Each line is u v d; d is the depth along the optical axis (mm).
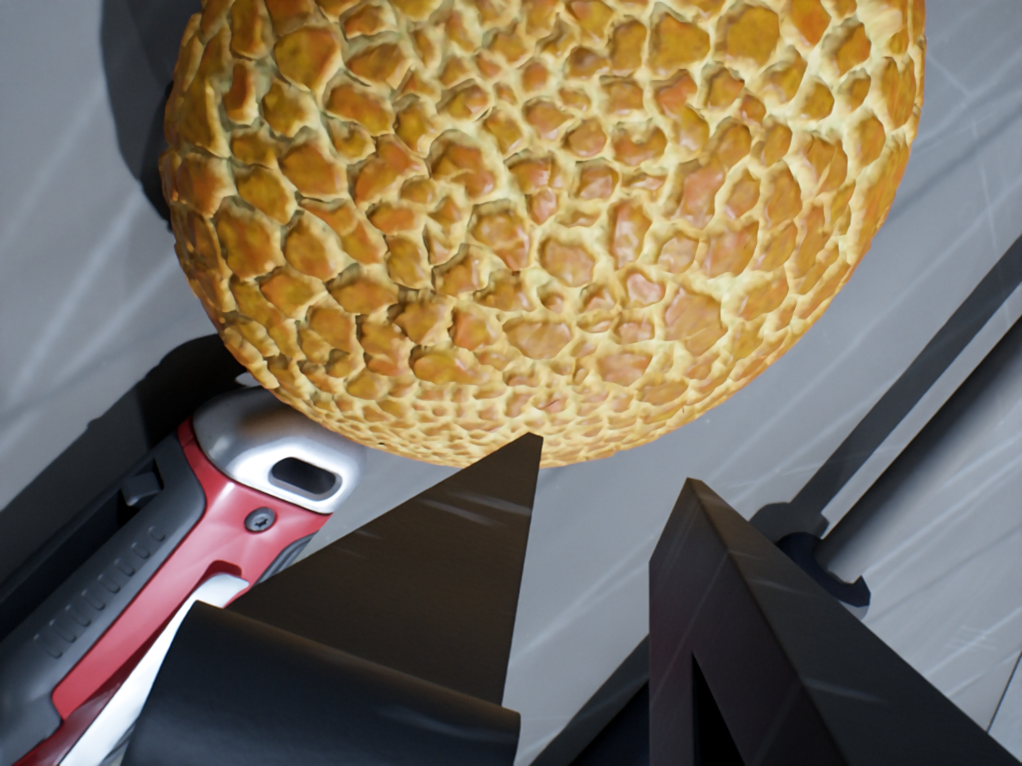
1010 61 309
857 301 332
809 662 132
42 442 268
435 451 240
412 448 240
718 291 224
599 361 222
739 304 226
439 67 202
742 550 150
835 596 353
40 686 270
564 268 212
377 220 209
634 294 216
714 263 218
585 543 342
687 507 162
